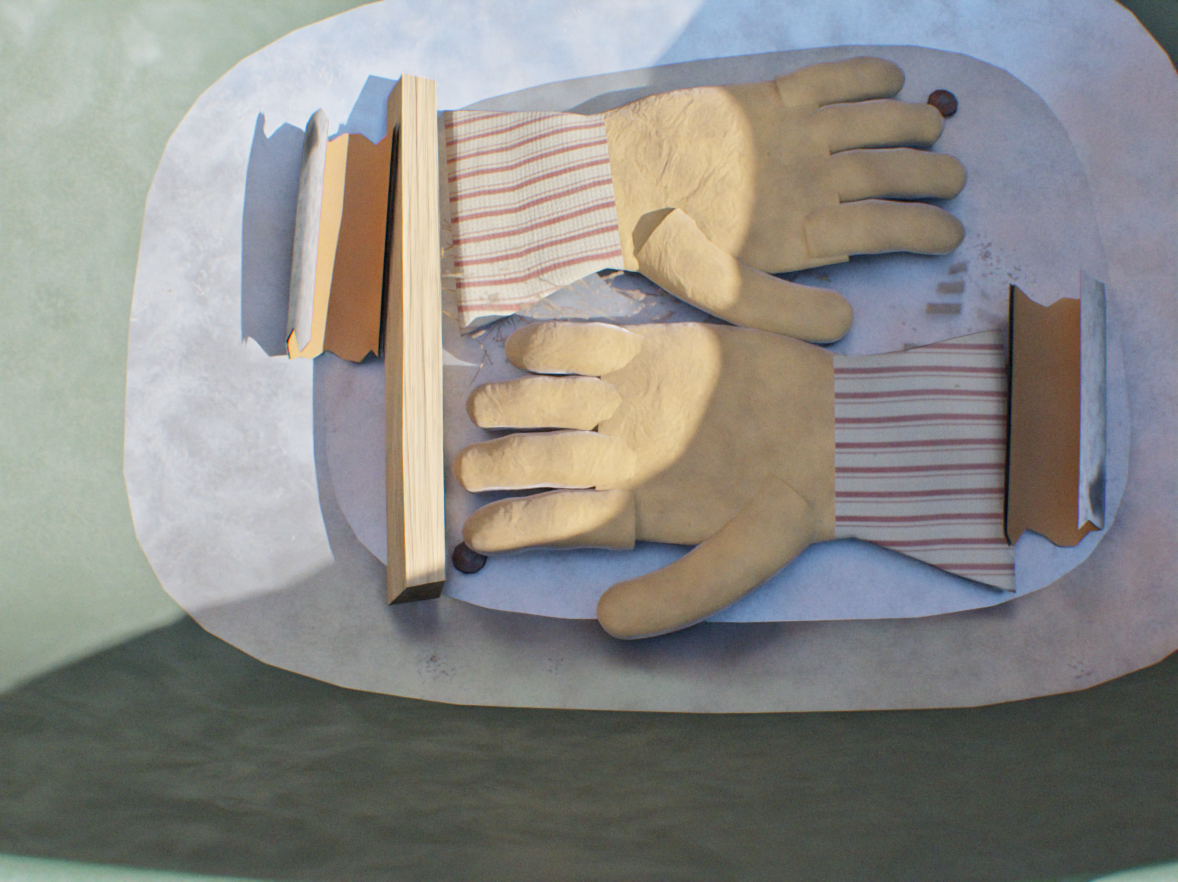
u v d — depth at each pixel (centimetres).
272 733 59.4
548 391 71.6
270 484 73.3
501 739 60.2
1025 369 71.7
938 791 52.3
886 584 70.0
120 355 72.9
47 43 73.2
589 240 75.6
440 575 69.8
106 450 70.9
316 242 74.1
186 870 43.9
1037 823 47.8
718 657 68.4
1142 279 73.1
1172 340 71.6
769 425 70.5
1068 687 65.1
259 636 68.6
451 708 65.7
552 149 77.6
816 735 60.9
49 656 61.8
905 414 71.2
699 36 80.0
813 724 62.9
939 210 73.4
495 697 66.8
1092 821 47.2
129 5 74.9
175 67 77.0
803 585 70.4
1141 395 71.4
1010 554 68.8
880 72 76.1
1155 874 42.9
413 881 44.2
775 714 65.1
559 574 71.7
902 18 79.2
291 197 78.6
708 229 74.2
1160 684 61.9
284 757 56.1
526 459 70.3
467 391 75.3
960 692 65.7
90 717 58.0
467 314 75.7
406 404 72.1
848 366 72.0
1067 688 65.1
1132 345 72.3
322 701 64.6
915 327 74.0
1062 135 76.7
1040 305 73.2
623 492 69.8
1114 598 67.7
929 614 69.3
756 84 77.3
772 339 72.6
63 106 73.8
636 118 77.4
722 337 72.6
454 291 77.1
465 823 49.1
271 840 46.3
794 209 74.0
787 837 47.6
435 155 77.0
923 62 78.9
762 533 68.5
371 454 74.7
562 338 72.4
